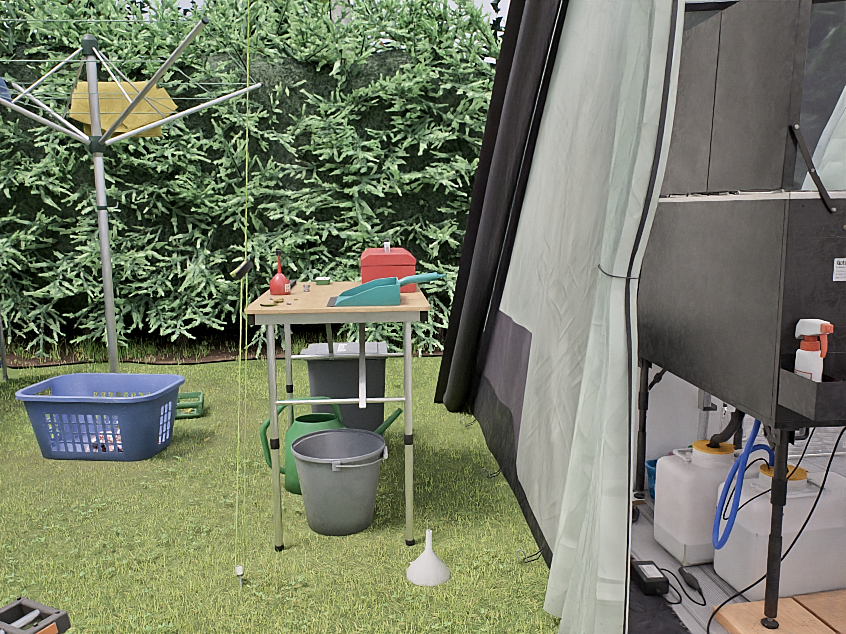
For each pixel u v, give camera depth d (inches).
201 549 78.57
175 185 178.74
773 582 60.41
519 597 68.23
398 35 184.64
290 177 192.82
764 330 58.04
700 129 67.40
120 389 117.81
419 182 190.15
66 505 90.17
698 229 69.36
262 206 177.93
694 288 70.48
